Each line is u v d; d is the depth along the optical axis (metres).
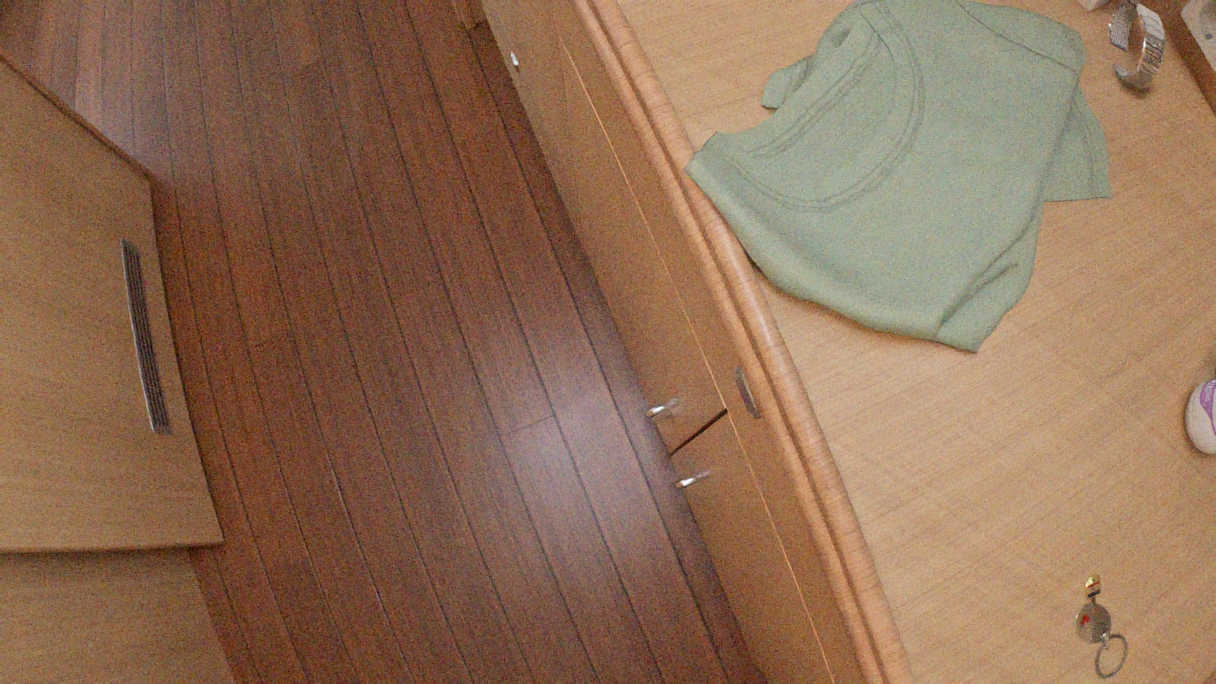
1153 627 0.342
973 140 0.383
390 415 1.237
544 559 1.183
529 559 1.183
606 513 1.197
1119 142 0.412
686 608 1.161
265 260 1.301
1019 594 0.353
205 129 1.369
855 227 0.391
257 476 1.217
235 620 1.160
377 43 1.396
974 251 0.358
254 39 1.414
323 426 1.234
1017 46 0.403
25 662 0.624
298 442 1.229
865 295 0.369
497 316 1.269
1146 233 0.397
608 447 1.220
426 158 1.335
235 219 1.321
